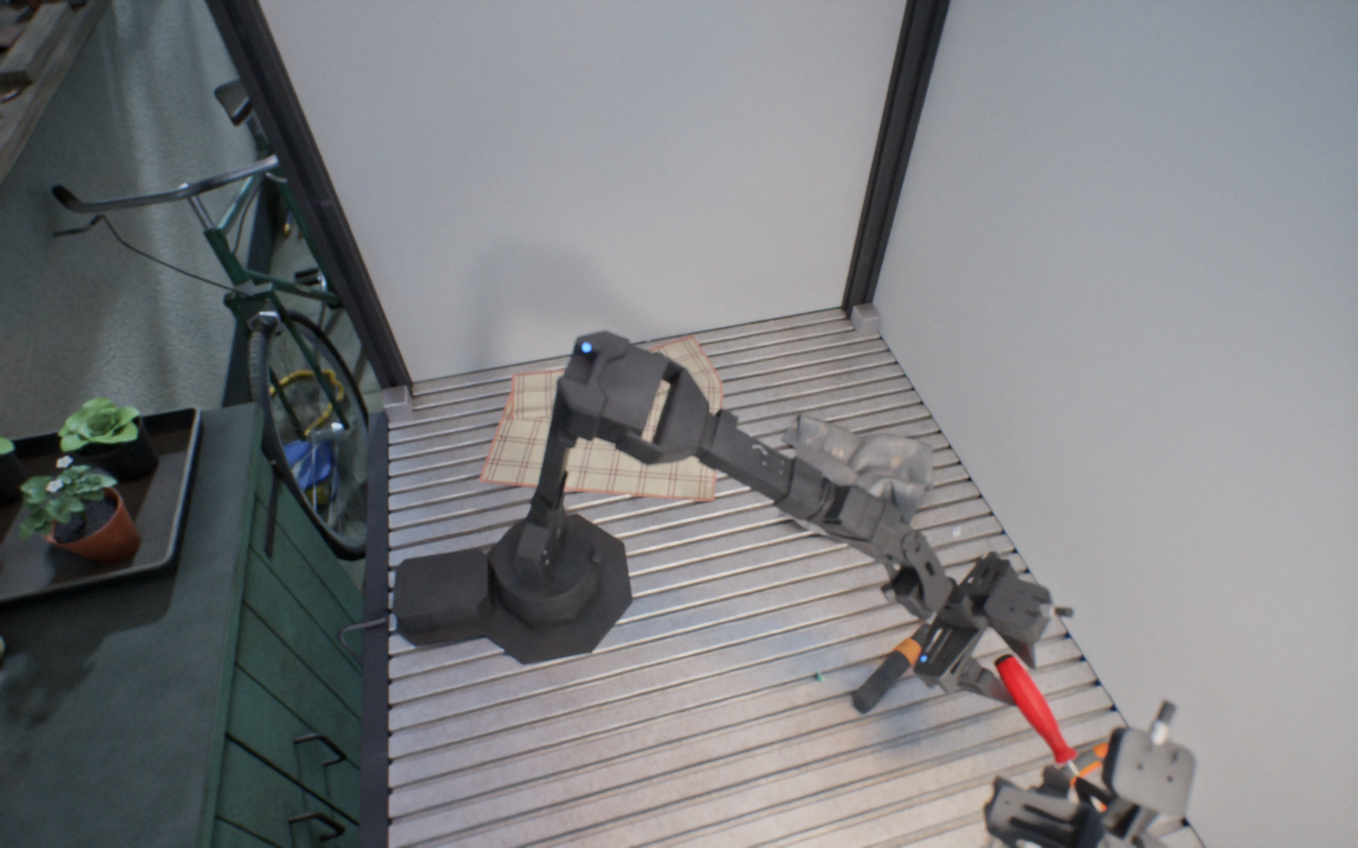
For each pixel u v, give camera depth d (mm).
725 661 903
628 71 922
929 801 802
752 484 668
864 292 1281
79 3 1455
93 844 772
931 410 1163
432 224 1008
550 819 789
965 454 1089
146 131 2079
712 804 799
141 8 2214
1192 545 715
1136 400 749
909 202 1108
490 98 903
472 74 877
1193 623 732
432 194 976
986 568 768
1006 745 840
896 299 1206
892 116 1032
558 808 807
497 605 941
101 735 844
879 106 1050
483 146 945
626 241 1111
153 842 774
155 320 1908
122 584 968
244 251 2638
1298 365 581
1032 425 922
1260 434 623
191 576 977
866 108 1047
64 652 908
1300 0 529
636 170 1027
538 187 1008
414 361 1178
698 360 1243
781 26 929
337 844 1207
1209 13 597
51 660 901
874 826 786
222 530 1023
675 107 973
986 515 1058
